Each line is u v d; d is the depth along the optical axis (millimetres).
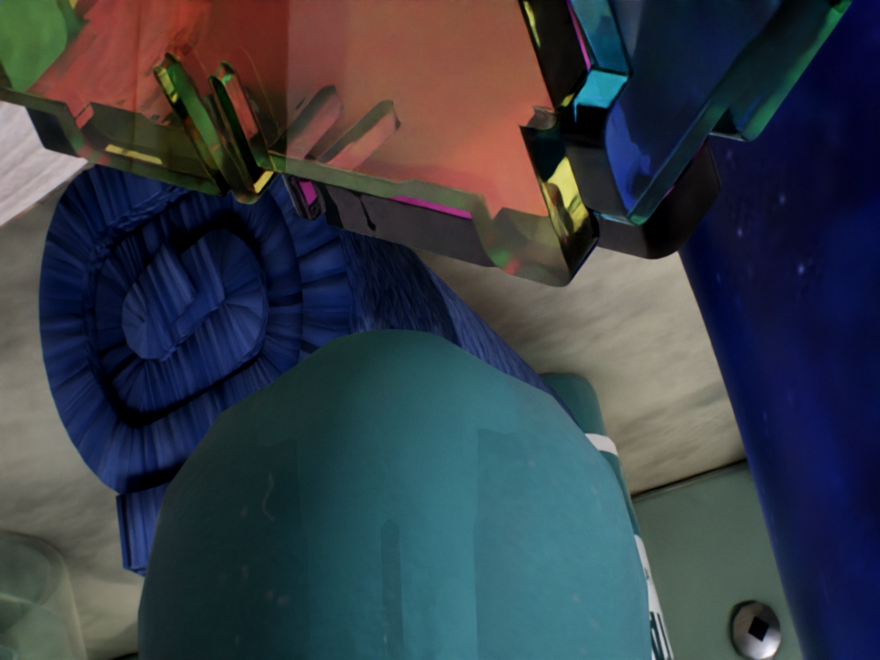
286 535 92
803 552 278
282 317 341
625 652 96
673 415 544
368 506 92
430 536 92
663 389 527
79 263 351
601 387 513
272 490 94
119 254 354
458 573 92
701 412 549
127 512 336
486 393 96
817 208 273
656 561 578
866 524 268
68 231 353
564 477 96
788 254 276
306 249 339
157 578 97
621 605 97
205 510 95
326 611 91
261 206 347
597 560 95
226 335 341
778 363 279
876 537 266
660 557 579
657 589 576
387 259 361
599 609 95
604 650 95
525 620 92
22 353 406
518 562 93
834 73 272
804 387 275
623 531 98
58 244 353
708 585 578
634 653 97
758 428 285
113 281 354
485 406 95
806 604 279
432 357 96
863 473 268
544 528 94
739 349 286
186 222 352
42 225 369
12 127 300
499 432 95
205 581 94
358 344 98
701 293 295
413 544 92
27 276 382
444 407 94
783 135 276
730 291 286
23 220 366
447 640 91
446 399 95
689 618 575
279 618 92
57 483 460
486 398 96
